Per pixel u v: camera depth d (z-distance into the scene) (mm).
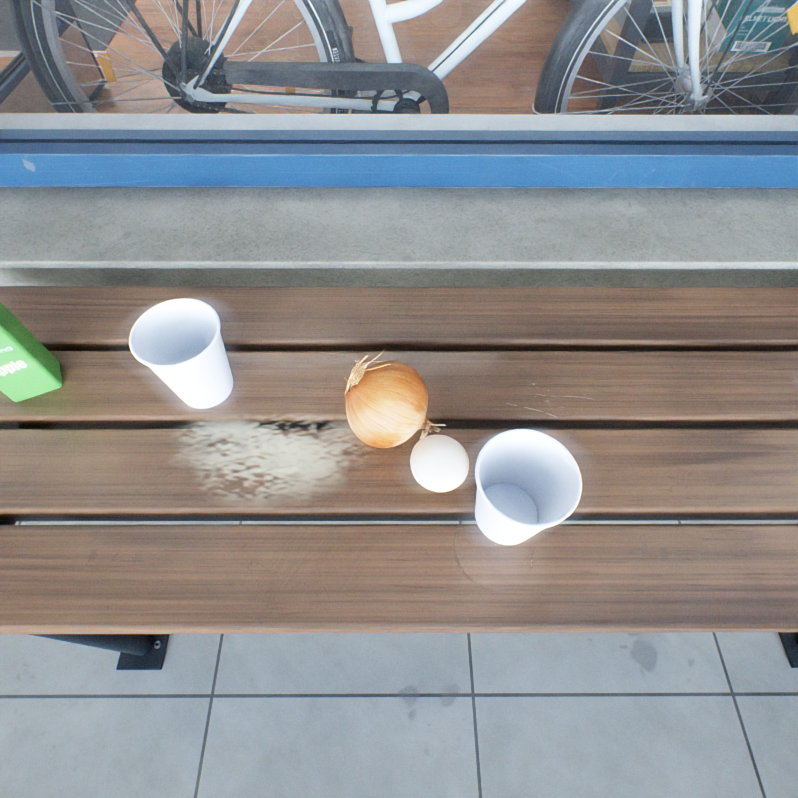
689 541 443
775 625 408
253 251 634
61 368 539
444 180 697
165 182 698
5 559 432
